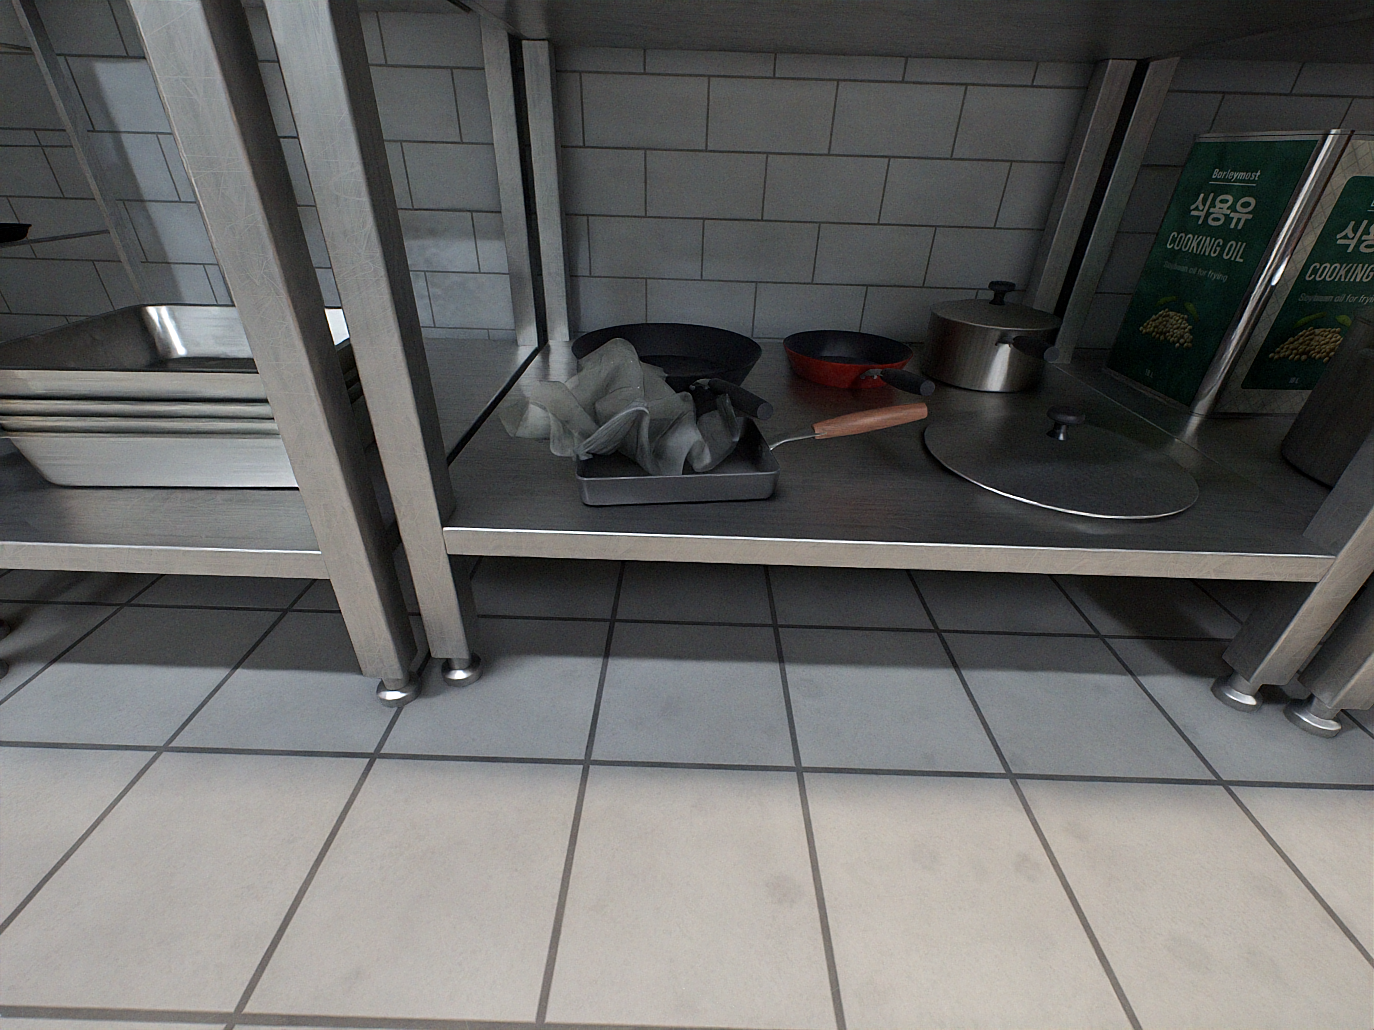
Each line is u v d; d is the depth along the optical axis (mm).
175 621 714
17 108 965
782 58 916
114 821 504
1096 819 530
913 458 693
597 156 986
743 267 1069
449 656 617
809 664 682
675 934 443
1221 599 807
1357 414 650
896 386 764
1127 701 648
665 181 1003
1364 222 731
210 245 1065
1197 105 937
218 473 595
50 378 538
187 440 572
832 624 742
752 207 1020
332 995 405
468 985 412
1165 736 609
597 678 655
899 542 541
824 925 451
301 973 415
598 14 688
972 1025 401
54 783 532
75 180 1016
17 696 612
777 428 758
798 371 928
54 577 778
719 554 549
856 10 631
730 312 1110
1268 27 647
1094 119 896
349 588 535
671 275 1078
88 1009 395
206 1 332
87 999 400
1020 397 885
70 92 899
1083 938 448
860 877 481
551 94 891
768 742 590
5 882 461
